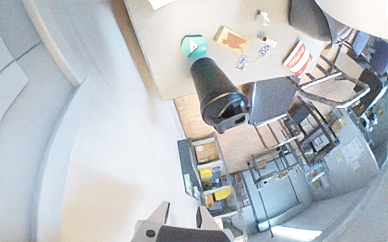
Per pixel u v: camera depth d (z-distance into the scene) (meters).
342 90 1.925
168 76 0.353
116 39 0.229
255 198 4.296
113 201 0.125
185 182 0.686
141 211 0.178
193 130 1.960
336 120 2.224
